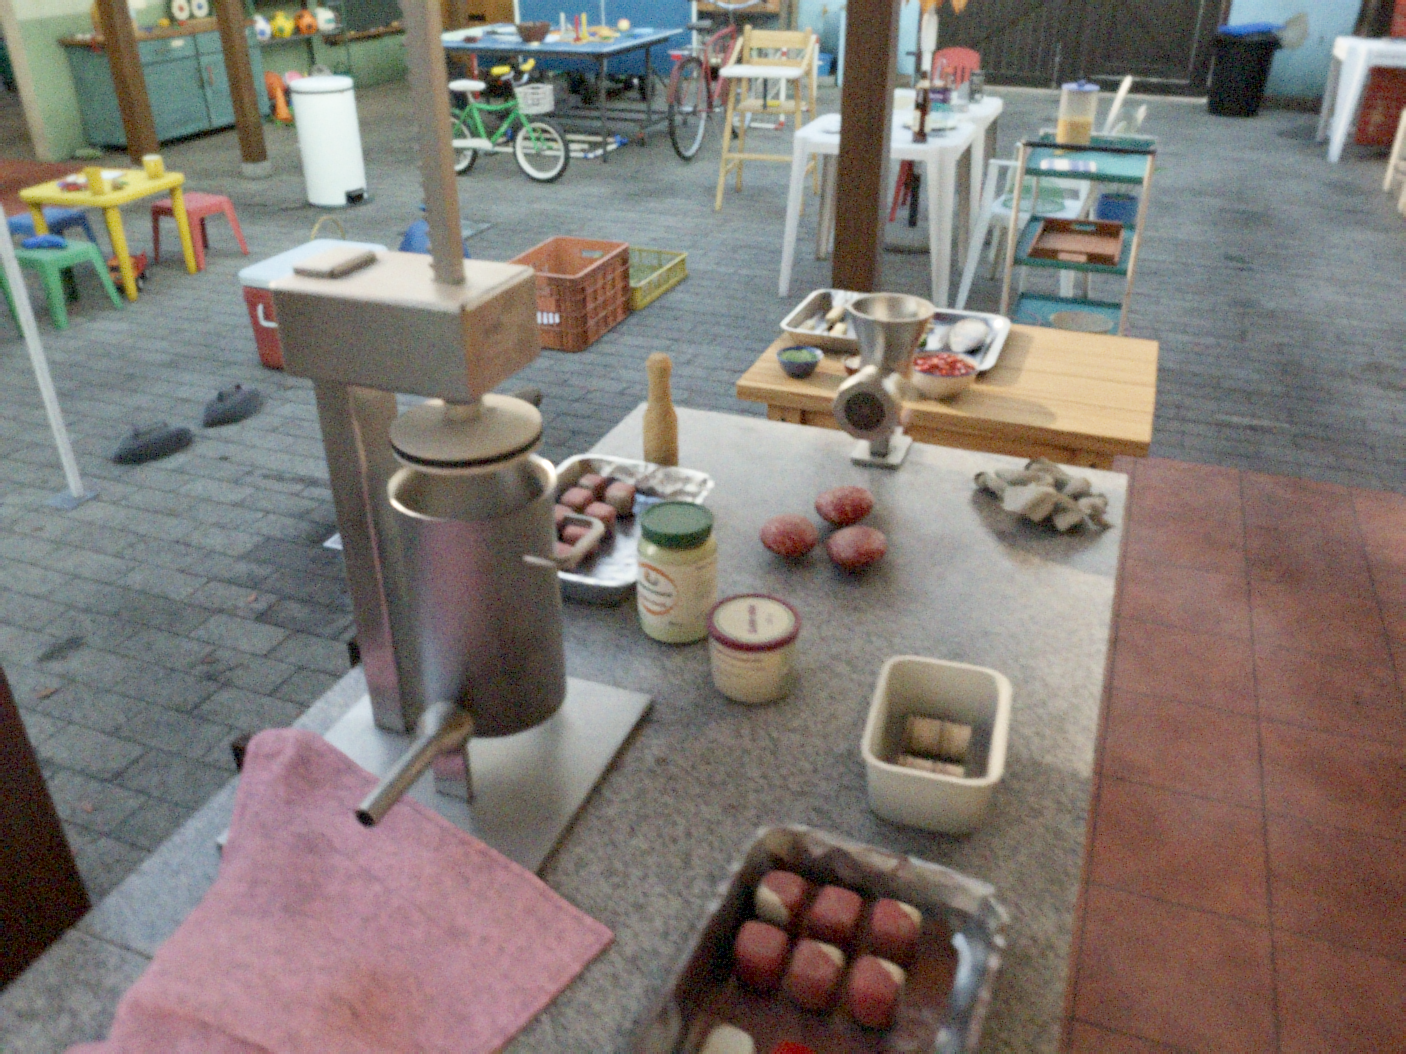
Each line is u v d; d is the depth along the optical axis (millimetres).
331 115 6504
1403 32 8088
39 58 7778
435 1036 798
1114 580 1339
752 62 6589
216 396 4001
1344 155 8141
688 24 7535
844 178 3520
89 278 5526
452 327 814
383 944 867
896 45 3377
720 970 842
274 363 4411
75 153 8130
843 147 3477
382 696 1067
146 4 8528
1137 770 2384
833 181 5525
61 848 955
